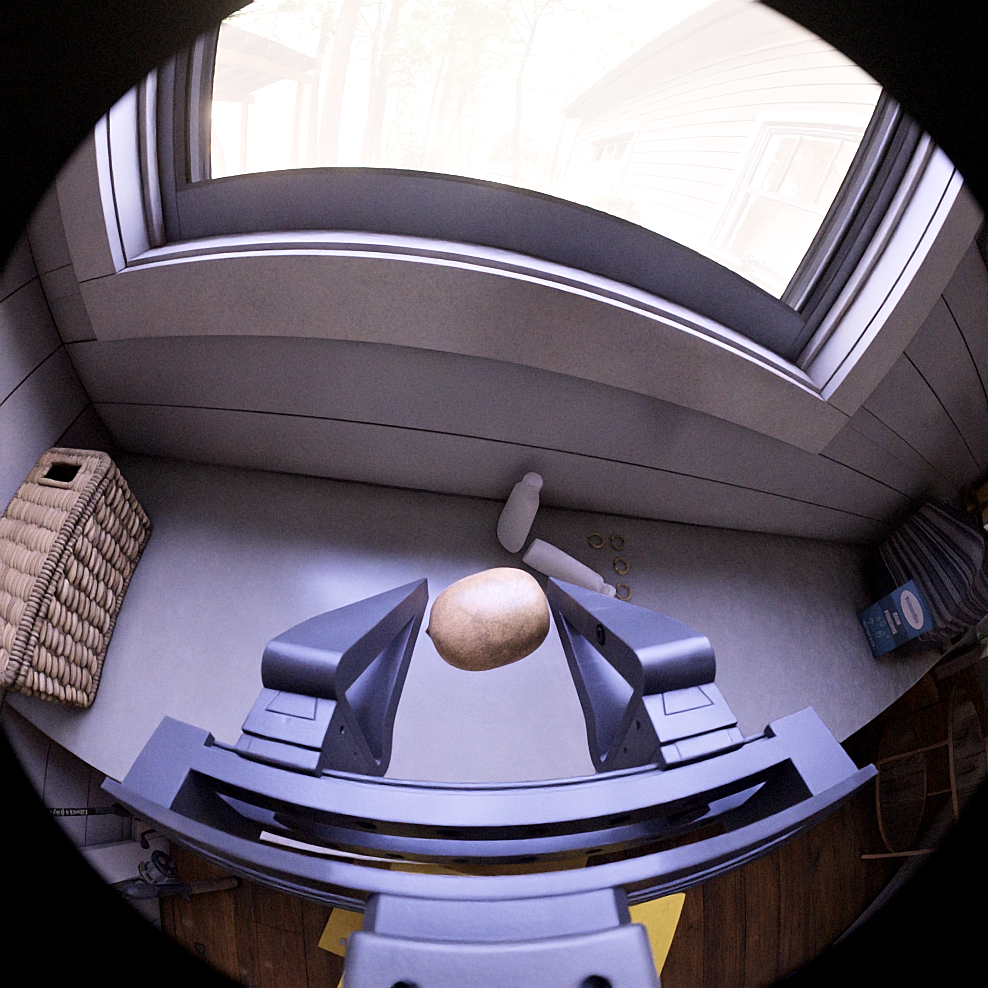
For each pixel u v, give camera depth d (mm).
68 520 194
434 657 384
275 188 233
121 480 283
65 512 198
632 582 516
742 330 384
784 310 350
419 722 333
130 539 309
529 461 492
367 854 51
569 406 419
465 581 132
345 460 477
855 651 519
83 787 190
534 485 406
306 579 400
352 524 467
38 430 215
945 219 120
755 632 503
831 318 331
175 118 125
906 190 149
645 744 60
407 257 264
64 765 171
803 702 426
